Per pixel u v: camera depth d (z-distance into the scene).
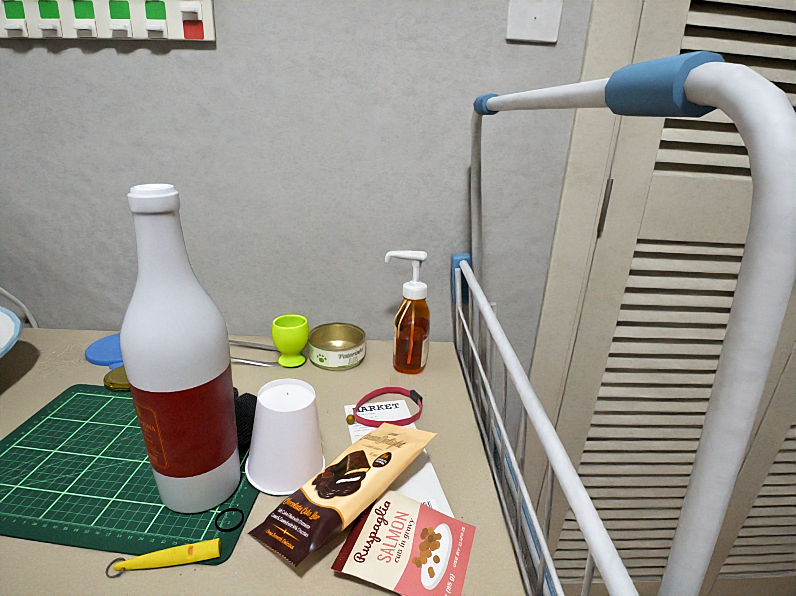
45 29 0.546
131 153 0.626
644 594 1.014
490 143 0.630
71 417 0.505
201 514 0.393
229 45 0.577
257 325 0.731
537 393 0.775
